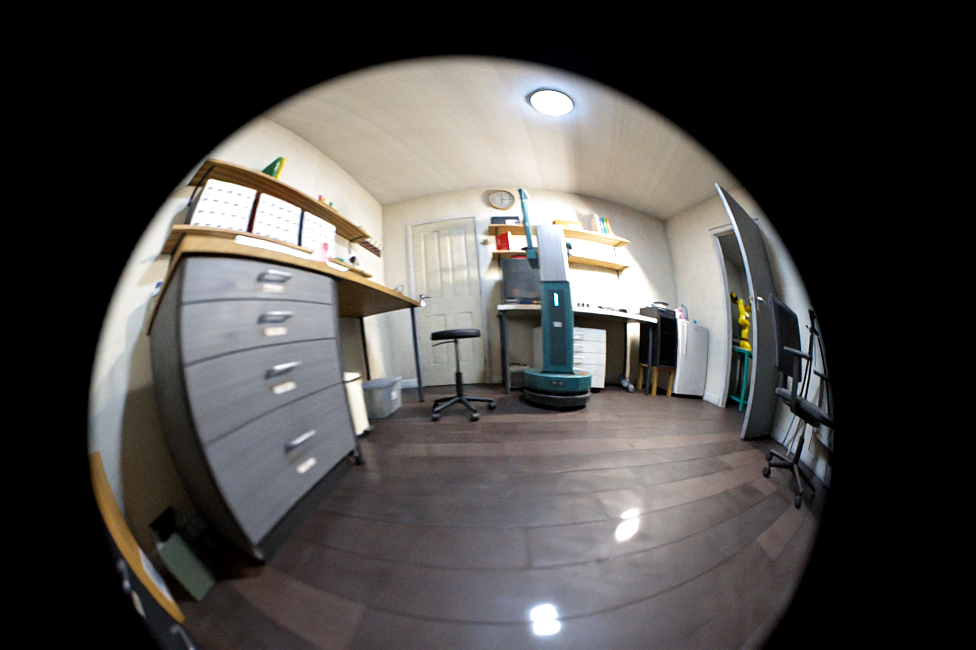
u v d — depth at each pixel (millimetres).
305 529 590
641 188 891
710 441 821
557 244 1135
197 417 251
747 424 675
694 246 1014
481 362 2484
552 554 485
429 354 2517
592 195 1410
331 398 752
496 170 1280
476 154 1026
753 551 187
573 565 441
